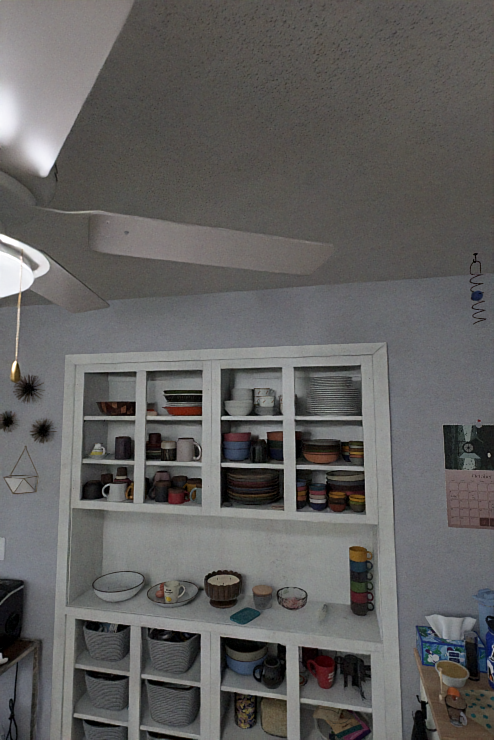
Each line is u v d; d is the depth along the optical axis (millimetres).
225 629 1862
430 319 1819
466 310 1789
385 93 765
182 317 2085
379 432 1802
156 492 2070
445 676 1450
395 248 1502
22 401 2248
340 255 1568
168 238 751
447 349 1791
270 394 2167
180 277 1819
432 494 1747
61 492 2120
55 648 2042
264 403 1993
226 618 1925
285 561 2143
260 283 1911
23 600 2128
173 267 1692
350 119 833
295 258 851
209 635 1894
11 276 613
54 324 2251
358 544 2071
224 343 2022
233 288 1988
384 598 1732
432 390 1788
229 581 2100
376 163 983
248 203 1170
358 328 1884
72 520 2116
